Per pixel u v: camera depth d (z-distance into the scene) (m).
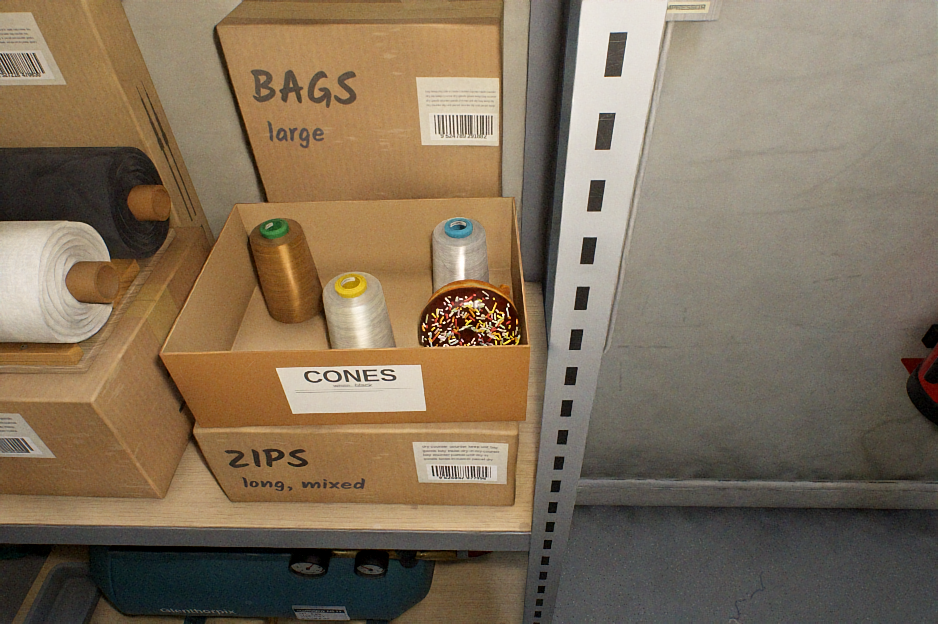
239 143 0.792
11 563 1.328
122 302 0.605
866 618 1.207
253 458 0.577
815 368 1.066
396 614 0.967
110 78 0.613
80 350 0.548
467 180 0.644
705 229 0.867
